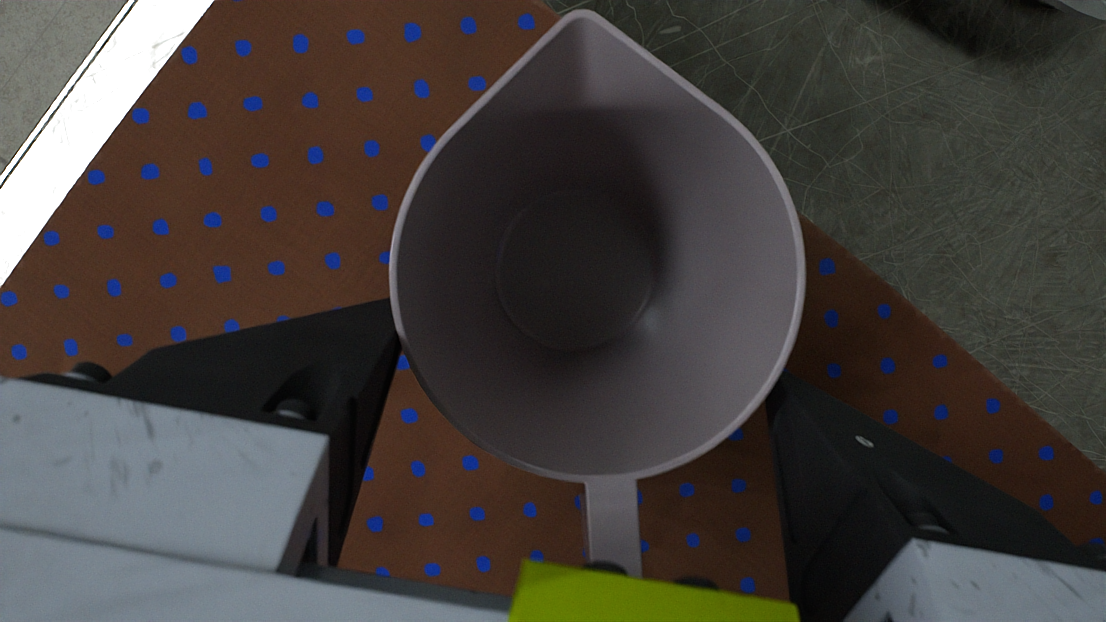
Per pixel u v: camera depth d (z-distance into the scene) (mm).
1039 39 250
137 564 76
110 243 252
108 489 83
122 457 87
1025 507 122
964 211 255
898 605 101
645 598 73
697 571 263
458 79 249
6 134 1129
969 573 98
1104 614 97
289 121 249
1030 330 258
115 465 86
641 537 262
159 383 102
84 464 85
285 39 247
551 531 261
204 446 90
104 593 73
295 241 253
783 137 252
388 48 248
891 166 253
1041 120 252
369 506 260
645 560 263
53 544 76
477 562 262
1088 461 261
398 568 262
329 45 248
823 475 130
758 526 262
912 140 253
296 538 87
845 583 116
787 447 149
